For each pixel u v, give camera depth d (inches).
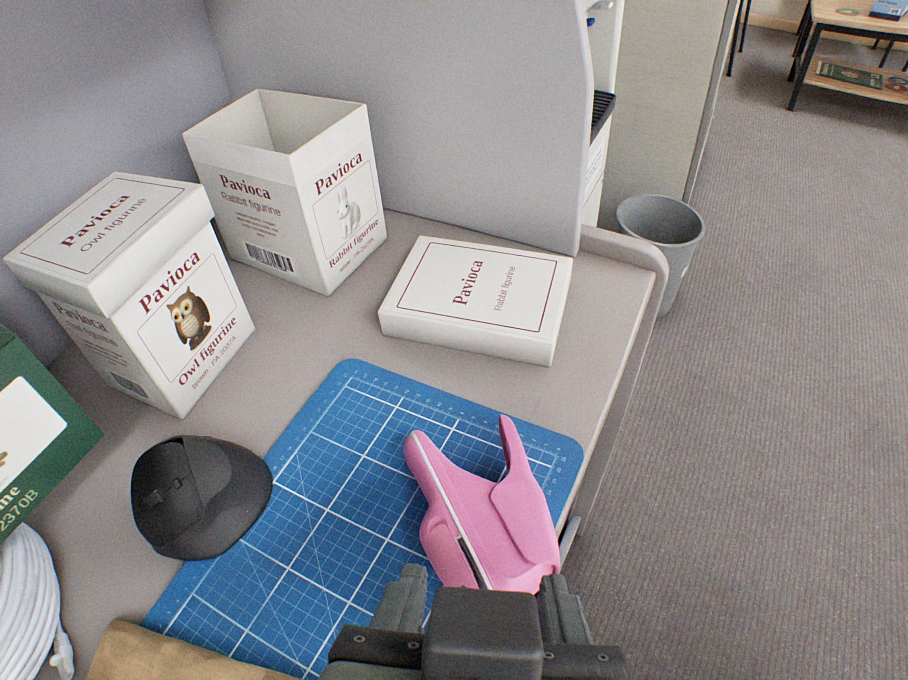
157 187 15.48
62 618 13.00
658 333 54.59
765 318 55.29
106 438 17.00
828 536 39.16
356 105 18.71
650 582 38.32
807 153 78.93
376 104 20.55
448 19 16.71
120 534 14.69
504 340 17.80
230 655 12.35
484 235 23.00
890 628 34.11
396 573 13.75
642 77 50.44
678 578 38.32
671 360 52.19
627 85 51.78
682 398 49.17
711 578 38.05
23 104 15.56
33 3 14.83
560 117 17.62
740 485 42.93
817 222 66.50
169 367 16.22
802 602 36.03
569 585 38.69
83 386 18.58
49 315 18.86
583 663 6.21
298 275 20.94
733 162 76.78
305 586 13.56
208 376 18.11
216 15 20.43
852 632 34.21
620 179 60.04
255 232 20.37
